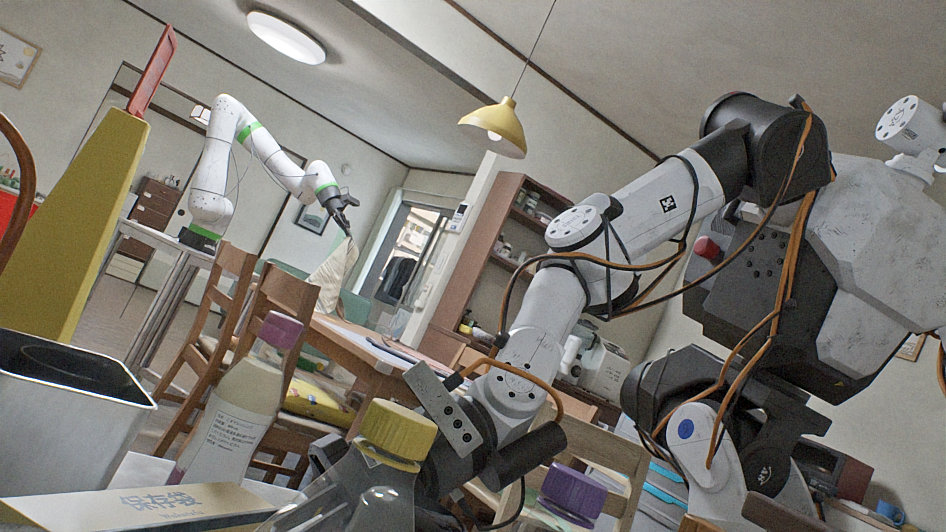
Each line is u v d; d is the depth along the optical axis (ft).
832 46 9.695
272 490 2.911
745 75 11.269
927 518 11.824
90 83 24.040
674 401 3.899
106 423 1.971
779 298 3.350
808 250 3.347
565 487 1.240
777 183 3.218
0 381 1.833
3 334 2.227
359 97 22.722
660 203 3.202
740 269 3.638
